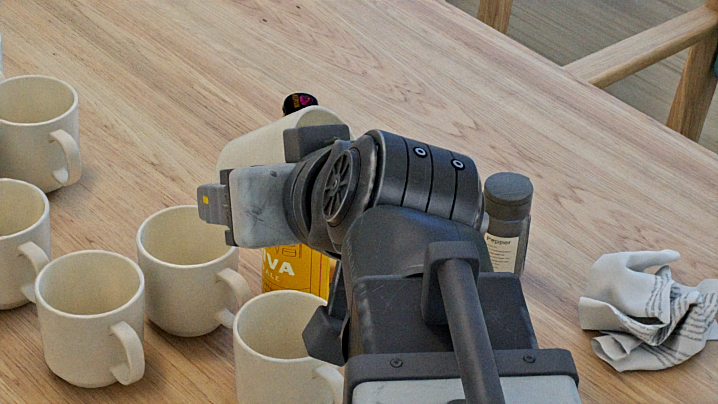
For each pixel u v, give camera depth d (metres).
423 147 0.801
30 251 1.257
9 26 1.667
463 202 0.790
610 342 1.298
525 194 1.308
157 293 1.261
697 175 1.513
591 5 2.647
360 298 0.699
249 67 1.628
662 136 1.563
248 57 1.643
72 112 1.401
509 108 1.590
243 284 1.241
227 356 1.281
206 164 1.489
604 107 1.600
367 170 0.783
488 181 1.320
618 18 2.612
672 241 1.430
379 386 0.641
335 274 0.883
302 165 0.898
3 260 1.267
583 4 2.659
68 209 1.424
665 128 1.574
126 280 1.251
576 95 1.615
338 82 1.614
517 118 1.576
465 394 0.607
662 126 1.577
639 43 1.885
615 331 1.326
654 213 1.462
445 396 0.638
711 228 1.448
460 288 0.648
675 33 1.907
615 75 1.841
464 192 0.792
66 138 1.382
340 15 1.720
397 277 0.708
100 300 1.274
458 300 0.642
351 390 0.645
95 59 1.625
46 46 1.640
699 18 1.937
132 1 1.721
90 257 1.248
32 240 1.272
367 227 0.757
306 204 0.873
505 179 1.324
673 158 1.534
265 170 0.908
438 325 0.684
